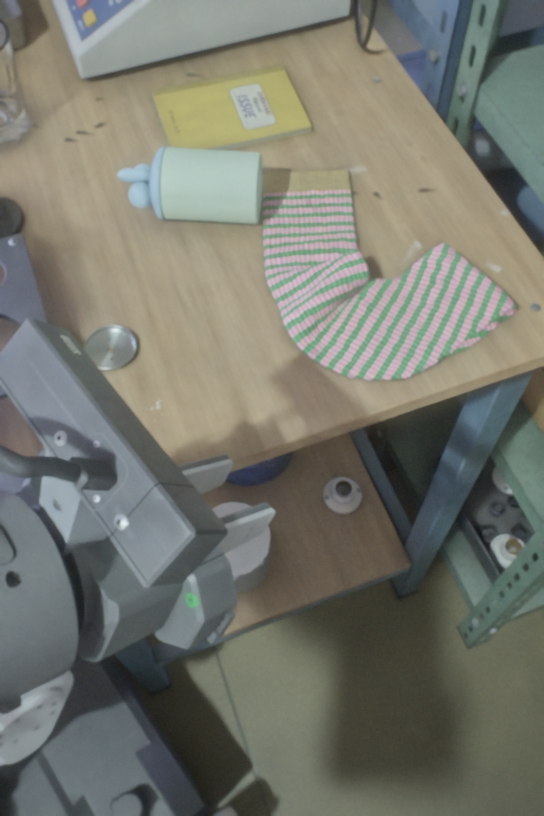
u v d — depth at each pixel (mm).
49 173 712
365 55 798
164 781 980
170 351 605
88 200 693
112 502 279
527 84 708
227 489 1216
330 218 670
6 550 294
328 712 1208
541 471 896
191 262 653
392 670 1240
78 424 292
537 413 920
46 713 714
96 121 749
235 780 1160
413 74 1117
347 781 1157
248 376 592
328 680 1234
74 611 306
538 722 1197
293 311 605
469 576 1198
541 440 918
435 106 792
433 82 781
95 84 779
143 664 1050
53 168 715
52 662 306
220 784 1157
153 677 1133
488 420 749
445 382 586
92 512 282
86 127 745
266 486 1217
